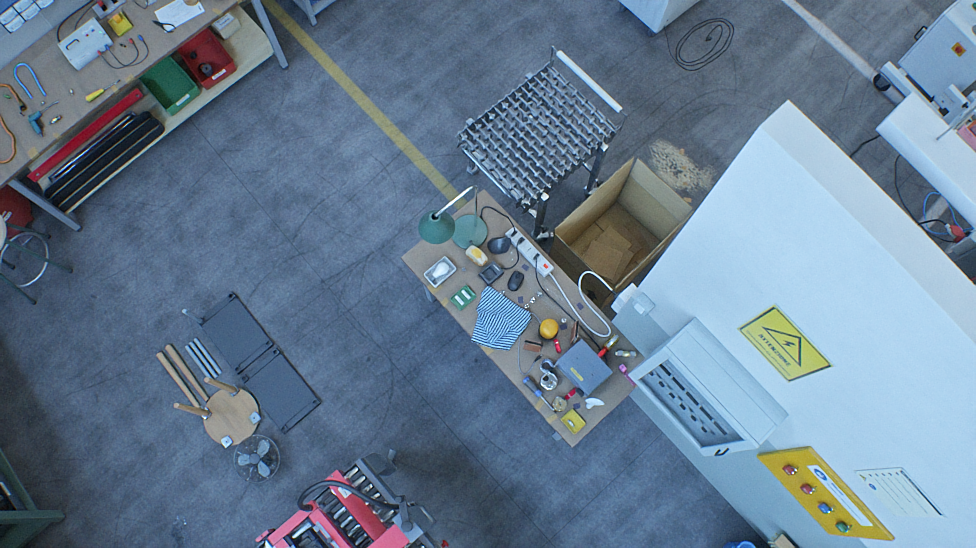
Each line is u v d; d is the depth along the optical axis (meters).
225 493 3.721
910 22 4.628
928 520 1.983
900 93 4.458
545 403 3.133
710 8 4.615
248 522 3.680
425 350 3.954
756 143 1.513
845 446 2.136
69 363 3.908
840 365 1.844
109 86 3.453
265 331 3.975
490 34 4.533
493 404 3.873
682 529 3.689
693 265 2.175
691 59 4.497
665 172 4.268
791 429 2.399
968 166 1.530
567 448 3.809
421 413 3.856
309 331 3.978
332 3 4.599
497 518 3.703
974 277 3.502
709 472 3.635
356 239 4.133
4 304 4.003
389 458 3.681
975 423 1.494
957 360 1.414
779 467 2.690
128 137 4.045
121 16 3.584
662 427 3.783
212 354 3.935
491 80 4.435
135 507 3.688
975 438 1.529
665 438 3.826
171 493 3.714
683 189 4.238
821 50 4.539
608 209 4.190
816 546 3.020
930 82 4.130
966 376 1.420
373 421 3.841
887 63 4.269
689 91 4.429
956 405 1.515
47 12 3.492
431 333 3.981
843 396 1.941
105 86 3.463
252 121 4.348
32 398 3.846
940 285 1.367
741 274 1.965
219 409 3.827
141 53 3.518
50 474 3.726
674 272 2.324
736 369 2.374
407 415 3.852
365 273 4.076
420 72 4.449
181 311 4.003
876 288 1.498
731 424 2.346
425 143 4.308
